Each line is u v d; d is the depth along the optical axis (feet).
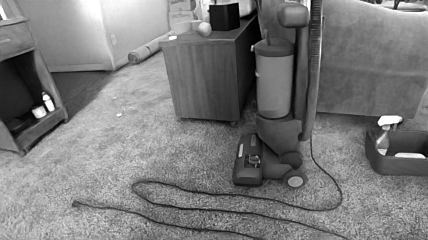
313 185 3.181
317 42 2.191
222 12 4.008
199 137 4.430
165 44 3.972
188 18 11.539
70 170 3.926
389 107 3.813
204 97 4.371
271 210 2.929
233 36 3.758
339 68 3.664
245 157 3.444
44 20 8.308
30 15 8.363
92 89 7.177
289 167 3.144
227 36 3.794
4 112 4.760
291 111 3.118
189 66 4.108
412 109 3.690
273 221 2.806
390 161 2.946
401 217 2.563
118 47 8.631
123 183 3.569
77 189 3.515
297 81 2.701
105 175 3.757
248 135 3.897
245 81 4.784
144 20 10.031
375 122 4.282
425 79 3.372
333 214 2.749
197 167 3.768
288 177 3.046
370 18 2.973
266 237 2.620
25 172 3.964
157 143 4.389
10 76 4.816
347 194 2.993
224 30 4.175
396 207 2.685
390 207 2.703
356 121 4.373
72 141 4.710
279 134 2.988
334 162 3.522
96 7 7.267
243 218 2.873
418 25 2.857
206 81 4.177
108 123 5.211
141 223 2.923
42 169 4.002
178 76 4.281
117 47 8.576
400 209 2.655
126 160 4.041
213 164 3.781
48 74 4.758
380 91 3.709
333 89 3.963
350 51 3.248
